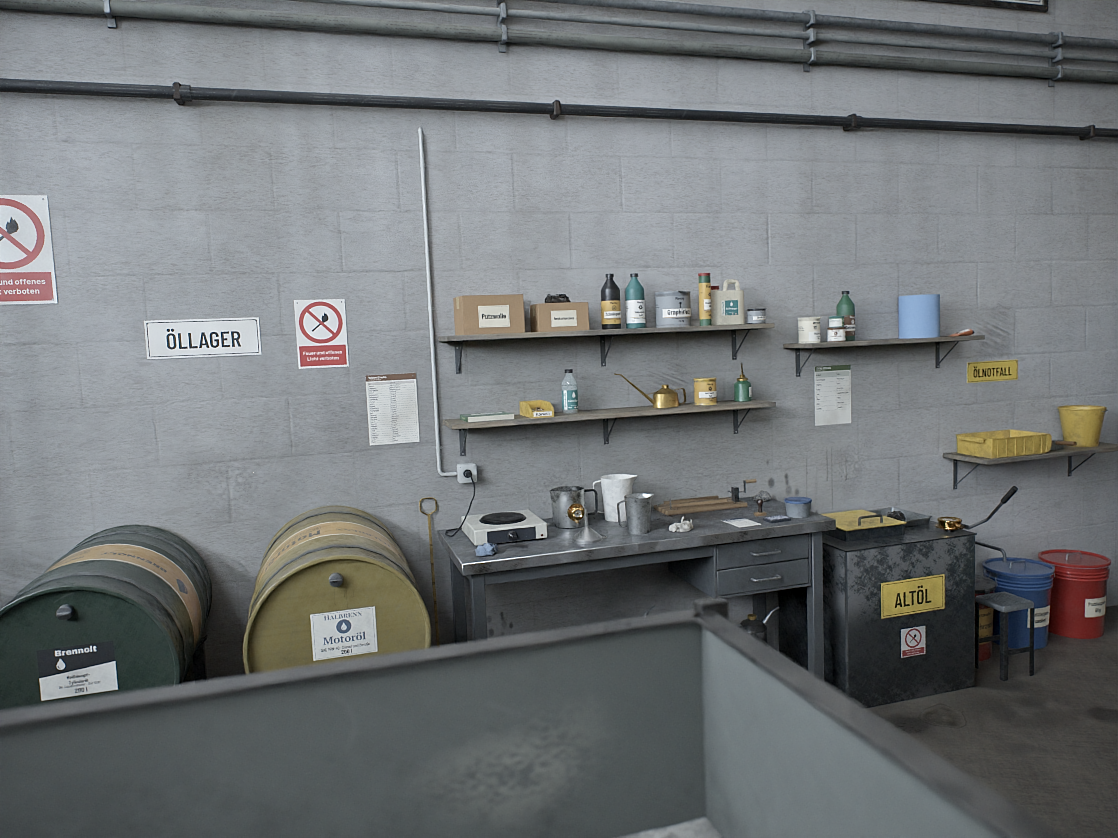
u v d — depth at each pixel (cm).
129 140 315.0
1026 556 460.8
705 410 368.8
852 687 362.5
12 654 237.4
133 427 322.9
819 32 398.1
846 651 360.7
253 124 327.3
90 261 314.2
